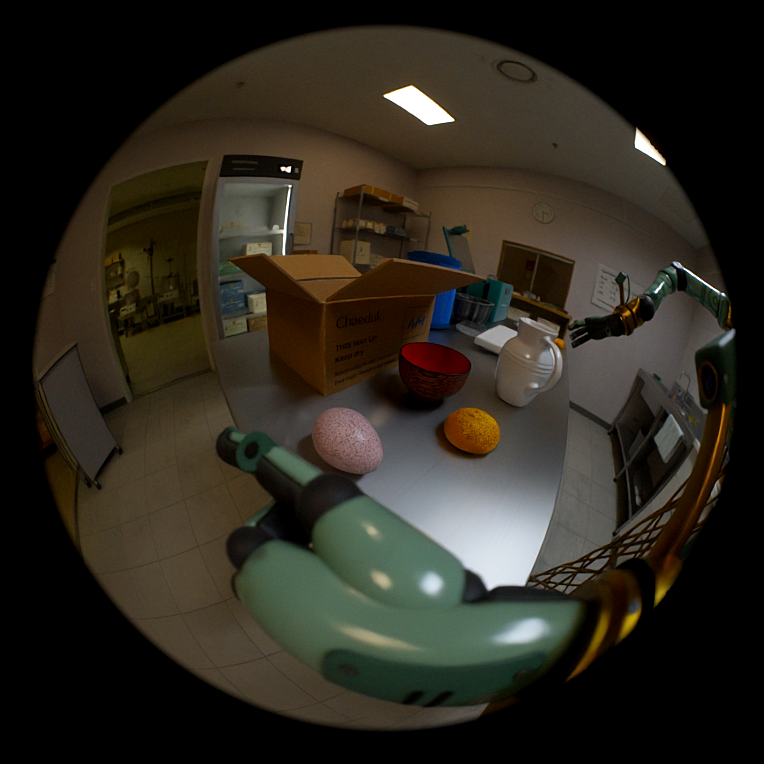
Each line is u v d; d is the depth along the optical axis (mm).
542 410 349
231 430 68
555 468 226
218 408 1387
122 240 1530
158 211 1885
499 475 220
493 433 242
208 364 1895
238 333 1629
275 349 407
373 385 359
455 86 435
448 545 150
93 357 643
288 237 1293
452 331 695
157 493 655
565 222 1404
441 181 2174
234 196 1125
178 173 1042
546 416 332
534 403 367
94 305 524
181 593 288
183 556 461
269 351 422
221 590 420
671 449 388
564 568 280
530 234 1763
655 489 645
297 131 1085
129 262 2016
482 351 571
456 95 547
